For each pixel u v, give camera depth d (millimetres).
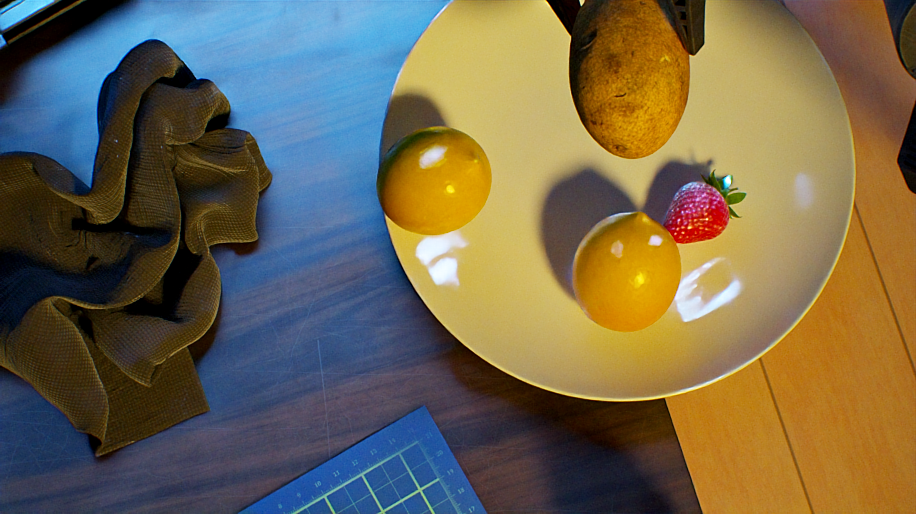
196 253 983
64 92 1023
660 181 1001
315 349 993
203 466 981
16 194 999
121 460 982
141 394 988
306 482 976
